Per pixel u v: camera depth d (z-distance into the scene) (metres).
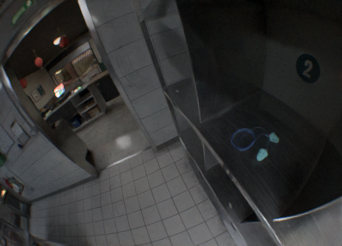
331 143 0.136
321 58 0.140
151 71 1.037
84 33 3.778
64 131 1.457
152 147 1.609
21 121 0.626
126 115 2.601
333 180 0.054
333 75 0.116
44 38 1.500
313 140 0.233
